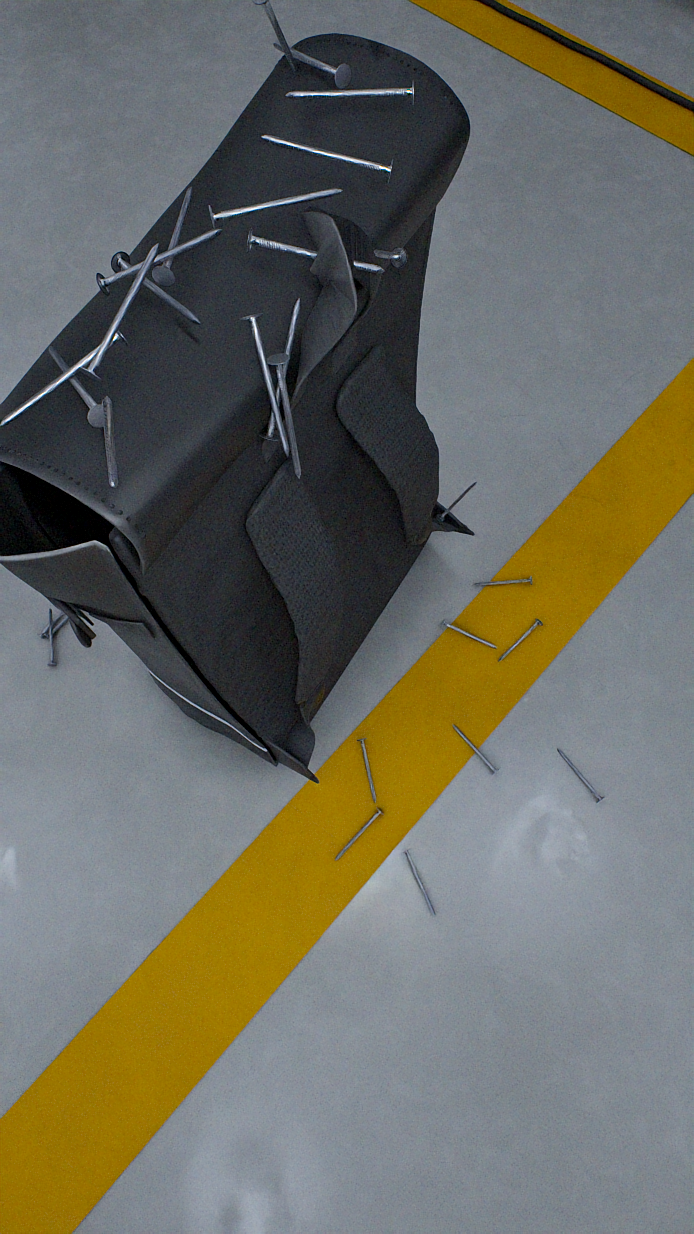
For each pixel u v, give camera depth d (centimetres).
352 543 58.7
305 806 66.8
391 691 70.7
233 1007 60.9
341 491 51.3
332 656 54.5
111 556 29.3
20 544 33.8
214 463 30.3
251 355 30.5
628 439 81.1
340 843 65.6
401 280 42.1
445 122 34.8
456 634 72.8
